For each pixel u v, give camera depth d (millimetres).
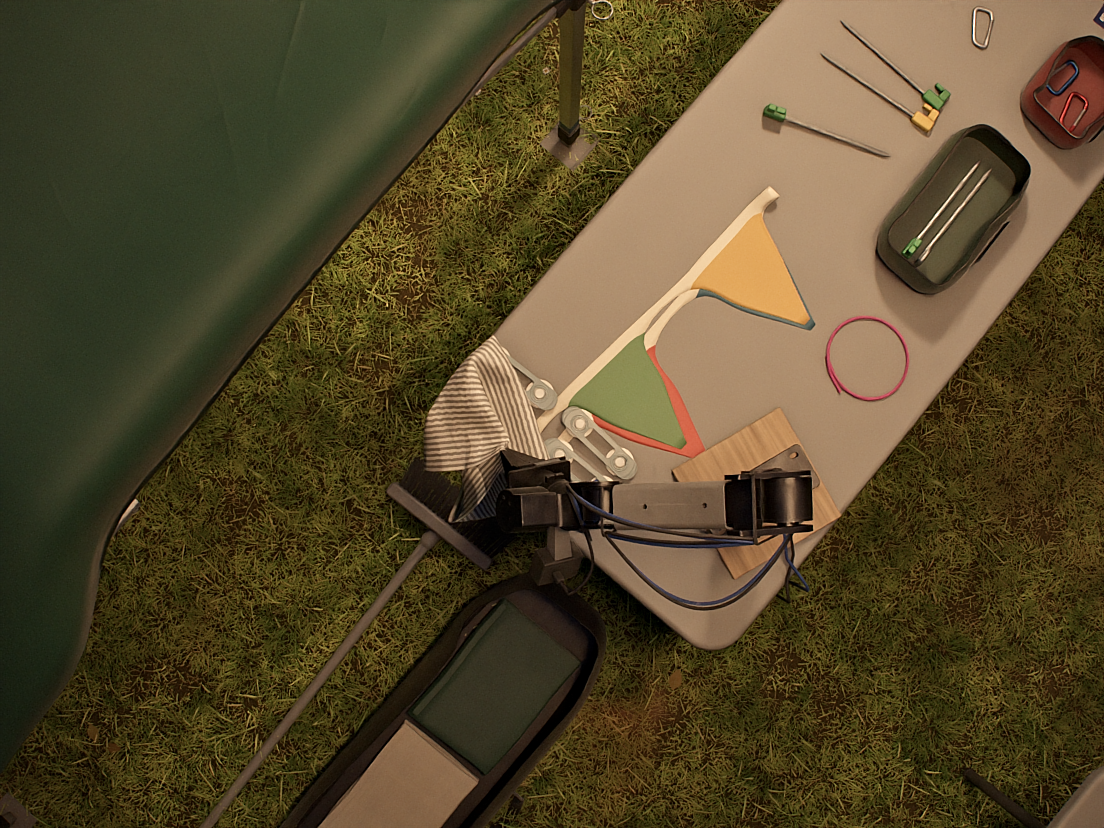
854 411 2018
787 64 2035
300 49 1532
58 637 1610
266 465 2756
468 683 2690
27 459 1508
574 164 2772
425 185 2753
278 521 2734
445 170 2775
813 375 2020
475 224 2771
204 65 1532
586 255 2026
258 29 1532
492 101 2780
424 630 2736
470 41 1530
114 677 2735
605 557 2011
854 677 2741
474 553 2686
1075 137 1953
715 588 2010
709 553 2011
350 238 2759
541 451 1973
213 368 1570
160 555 2750
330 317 2764
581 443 2017
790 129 2032
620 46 2756
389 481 2755
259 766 2712
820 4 2038
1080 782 2729
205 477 2756
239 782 2702
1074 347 2750
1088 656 2733
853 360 2020
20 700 1628
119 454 1531
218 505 2754
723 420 2018
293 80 1531
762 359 2020
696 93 2754
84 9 1501
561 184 2773
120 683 2741
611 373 2019
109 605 2747
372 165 1544
